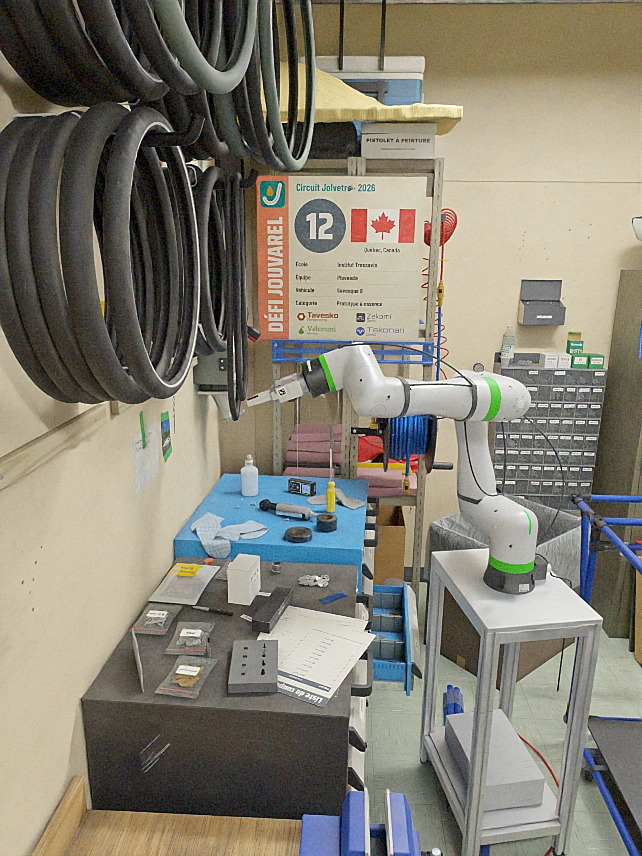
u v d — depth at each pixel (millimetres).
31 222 830
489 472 1966
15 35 856
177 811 1308
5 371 964
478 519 1942
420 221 2248
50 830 1086
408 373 3331
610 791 2258
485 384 1666
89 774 1323
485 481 1962
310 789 1265
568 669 2938
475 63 2992
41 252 832
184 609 1577
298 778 1260
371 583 2077
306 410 3482
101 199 1199
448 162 3113
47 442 1065
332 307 2342
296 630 1490
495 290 3265
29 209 835
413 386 1587
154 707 1243
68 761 1219
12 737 1010
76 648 1244
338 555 1865
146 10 831
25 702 1049
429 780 2296
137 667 1339
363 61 2582
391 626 2342
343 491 2321
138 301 1264
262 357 3414
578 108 3023
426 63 3002
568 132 3053
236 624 1515
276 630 1490
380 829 1074
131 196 1183
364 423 3487
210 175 1471
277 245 2292
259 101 1349
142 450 1611
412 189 2221
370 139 2216
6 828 999
